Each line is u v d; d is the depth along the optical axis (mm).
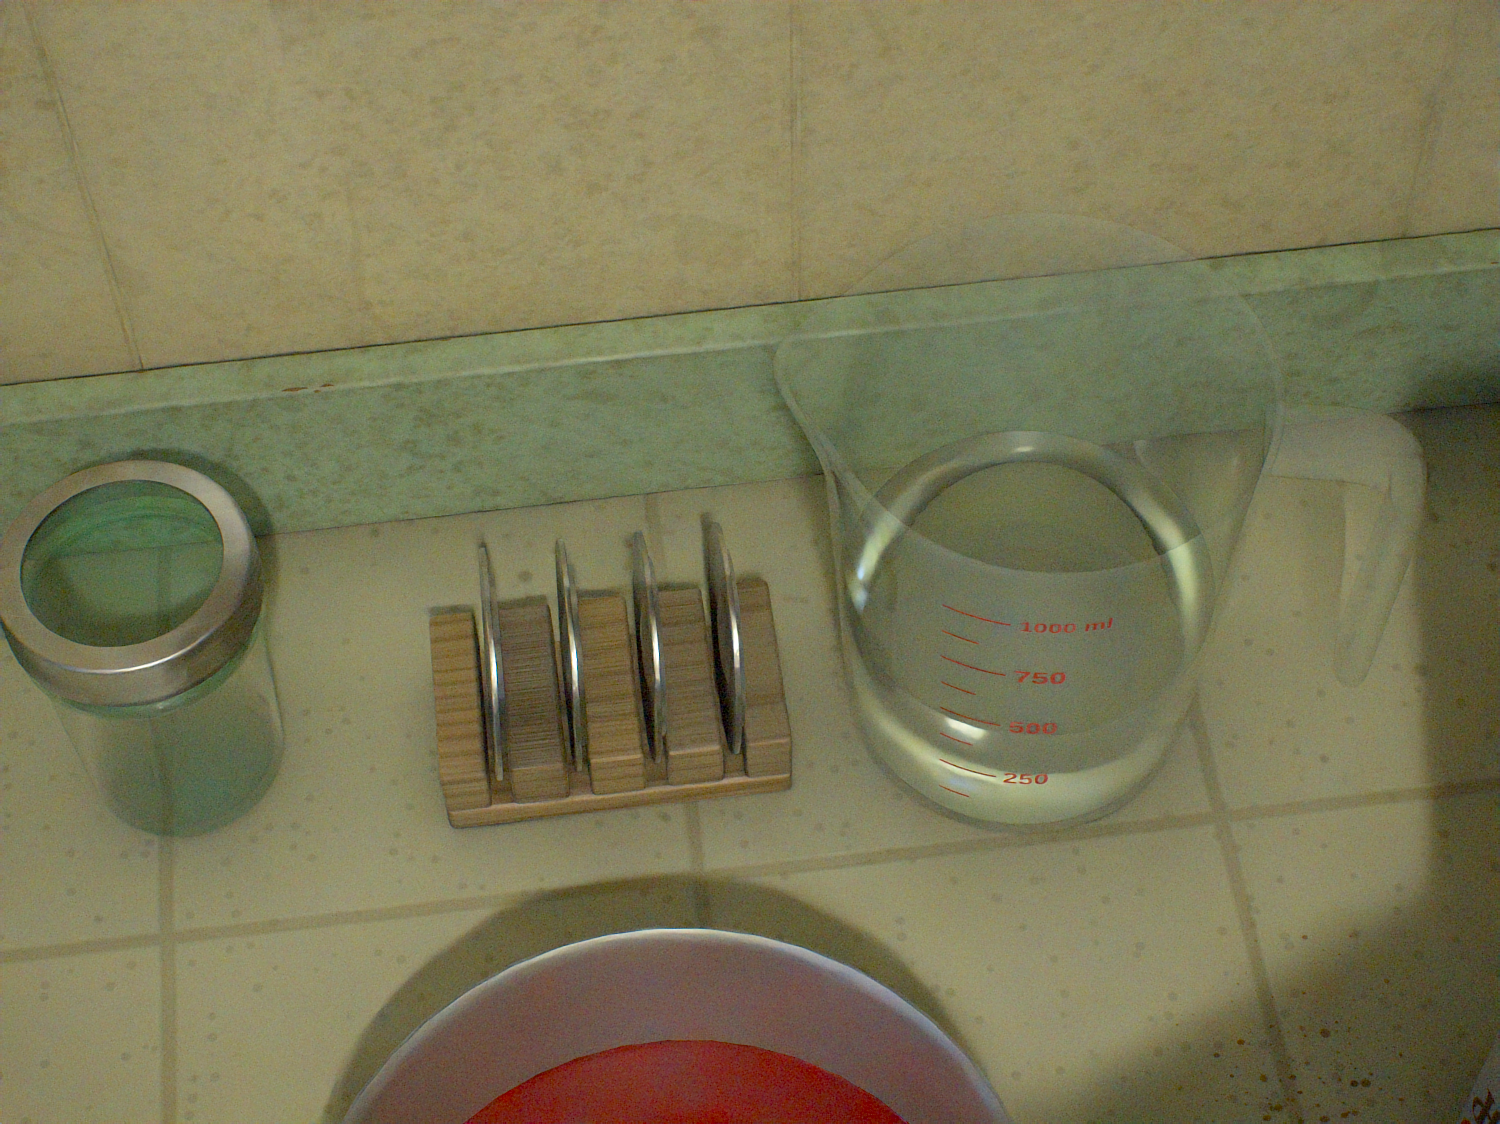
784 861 822
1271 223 871
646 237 842
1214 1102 777
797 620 869
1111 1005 794
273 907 816
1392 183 863
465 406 849
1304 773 835
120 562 885
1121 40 798
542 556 884
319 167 801
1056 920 809
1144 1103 777
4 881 822
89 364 858
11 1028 796
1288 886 814
